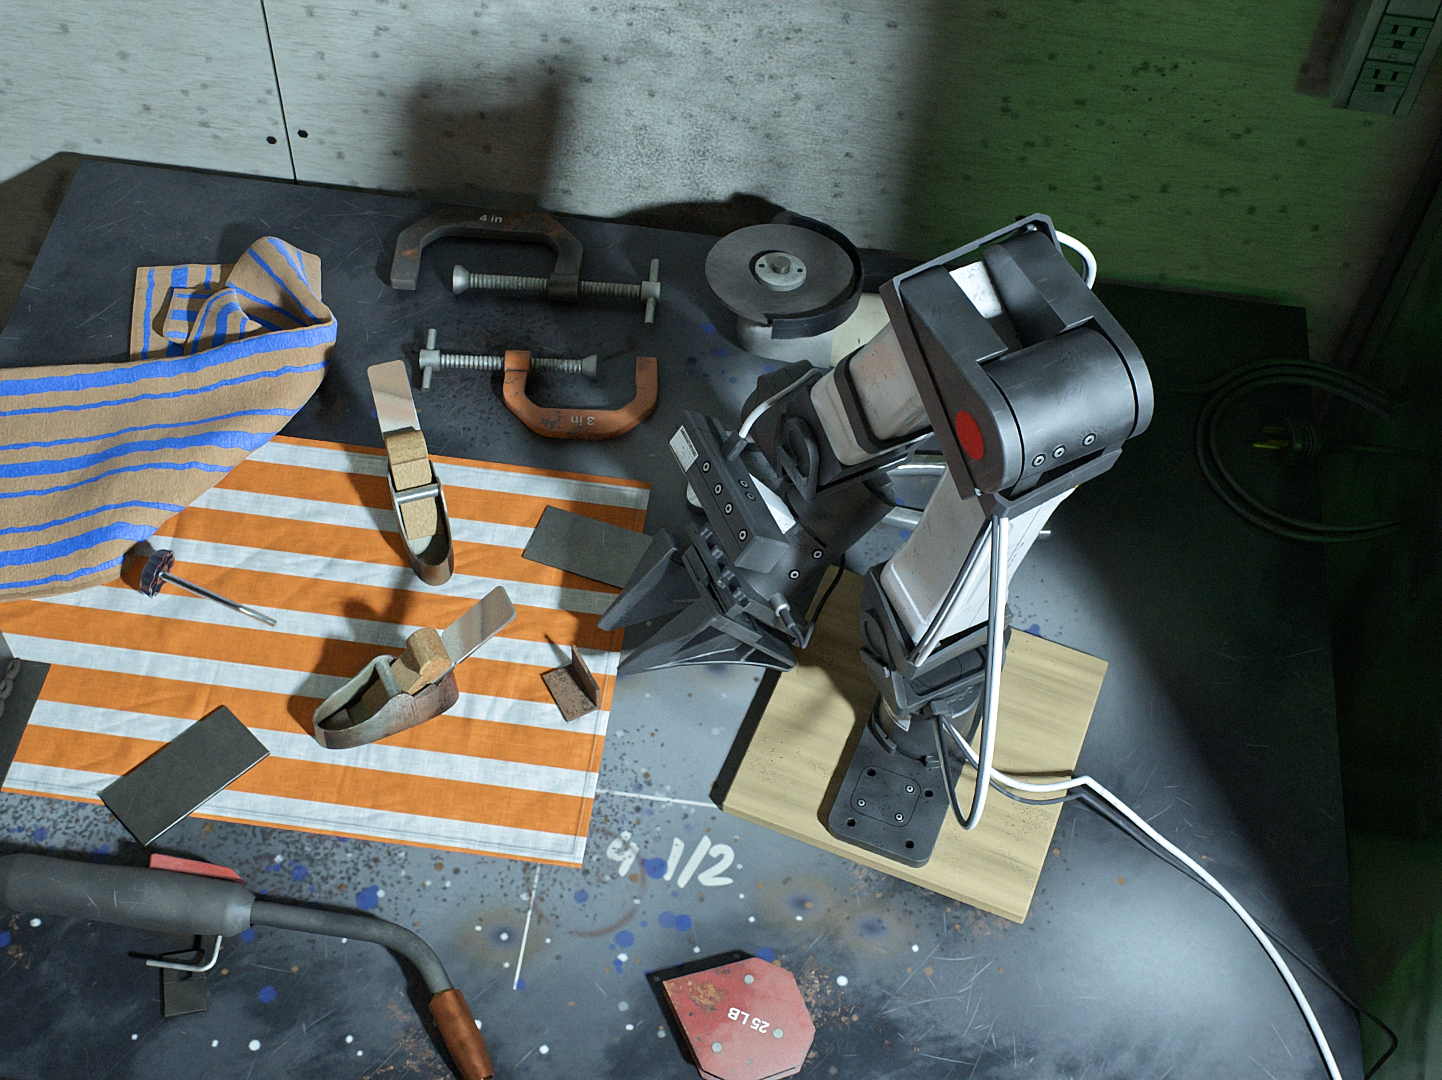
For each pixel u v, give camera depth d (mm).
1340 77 1343
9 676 1279
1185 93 1424
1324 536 1403
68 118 1585
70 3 1484
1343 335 1610
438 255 1534
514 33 1455
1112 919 1224
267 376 1411
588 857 1232
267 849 1225
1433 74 1382
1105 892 1235
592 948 1196
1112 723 1309
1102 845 1255
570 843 1235
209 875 1184
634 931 1204
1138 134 1461
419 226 1534
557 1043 1159
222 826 1232
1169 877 1243
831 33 1419
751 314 1398
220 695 1287
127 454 1375
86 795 1239
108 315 1481
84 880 1168
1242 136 1450
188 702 1282
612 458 1423
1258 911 1232
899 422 1085
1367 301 1547
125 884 1166
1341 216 1503
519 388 1440
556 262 1516
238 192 1565
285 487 1390
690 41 1441
